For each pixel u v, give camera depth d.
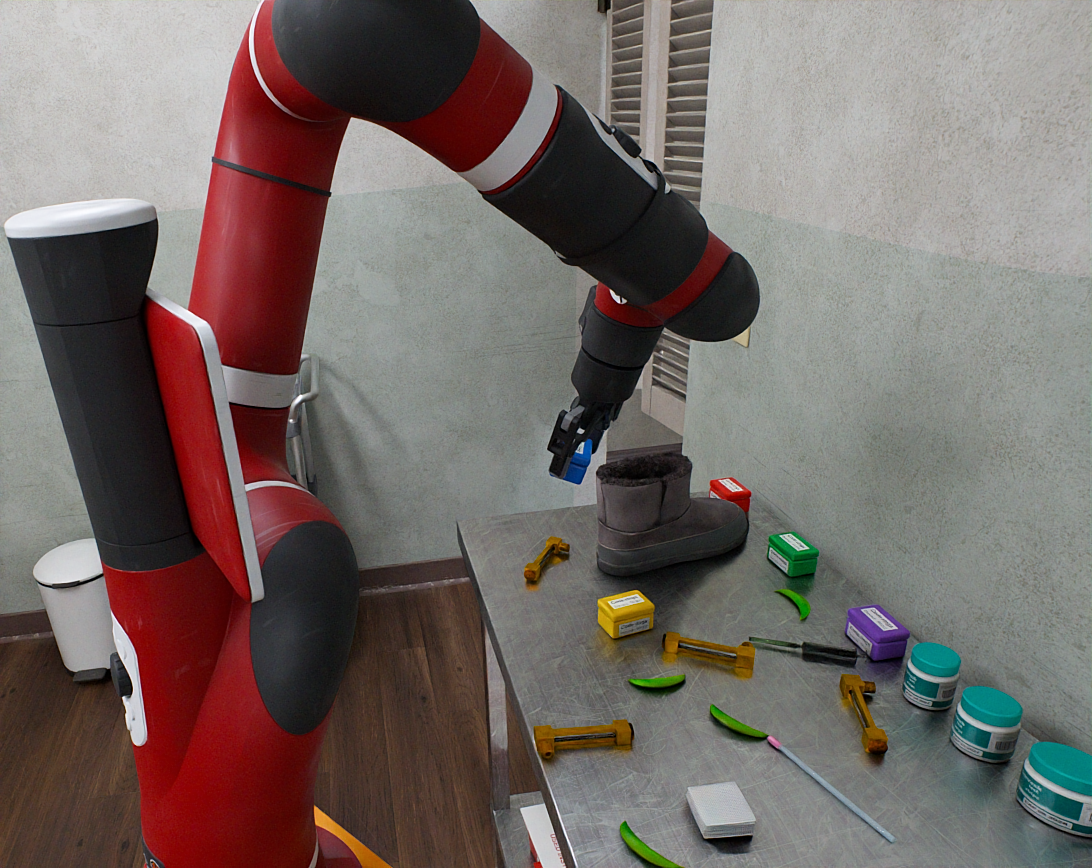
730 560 1.209
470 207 2.260
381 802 1.927
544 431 2.572
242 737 0.543
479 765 2.006
